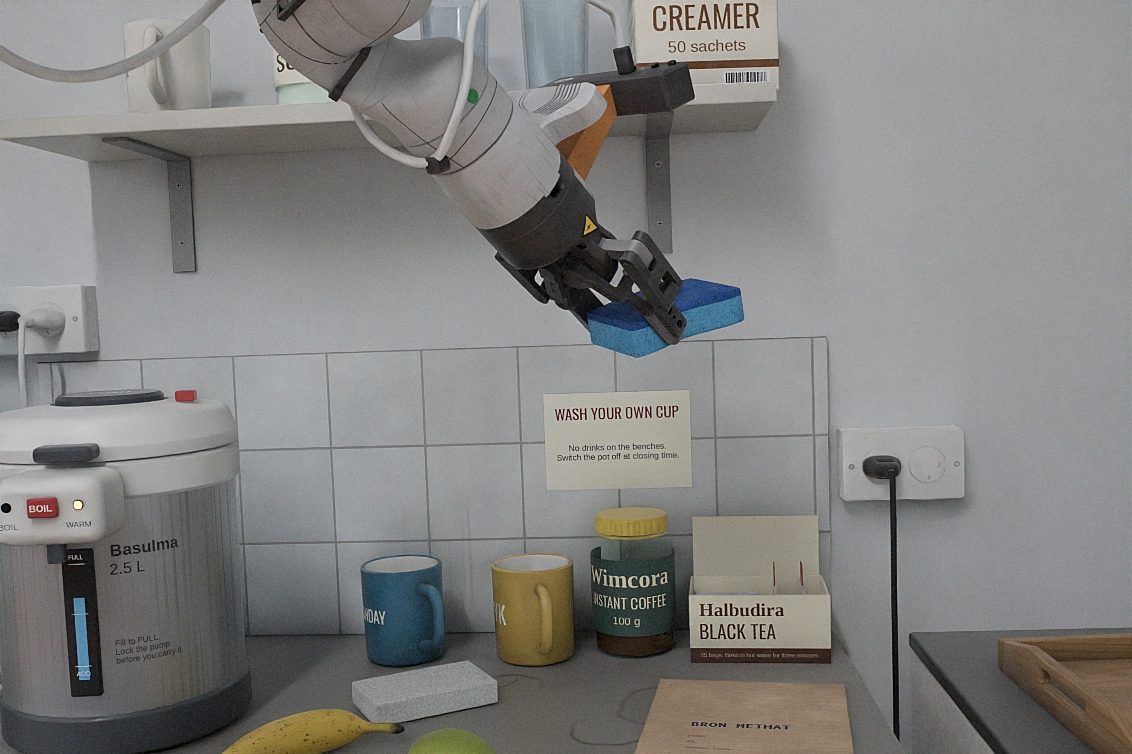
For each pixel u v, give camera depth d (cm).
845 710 90.5
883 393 114.1
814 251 113.5
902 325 113.5
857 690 96.3
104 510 79.6
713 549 111.8
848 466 111.4
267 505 117.8
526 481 115.8
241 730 91.9
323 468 117.1
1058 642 97.1
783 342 113.2
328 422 116.7
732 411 114.0
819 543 114.4
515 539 116.3
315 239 116.6
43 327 113.3
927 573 115.1
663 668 104.0
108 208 117.8
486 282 115.8
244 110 99.1
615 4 113.0
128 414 86.0
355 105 65.9
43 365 118.2
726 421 114.1
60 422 84.3
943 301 113.0
